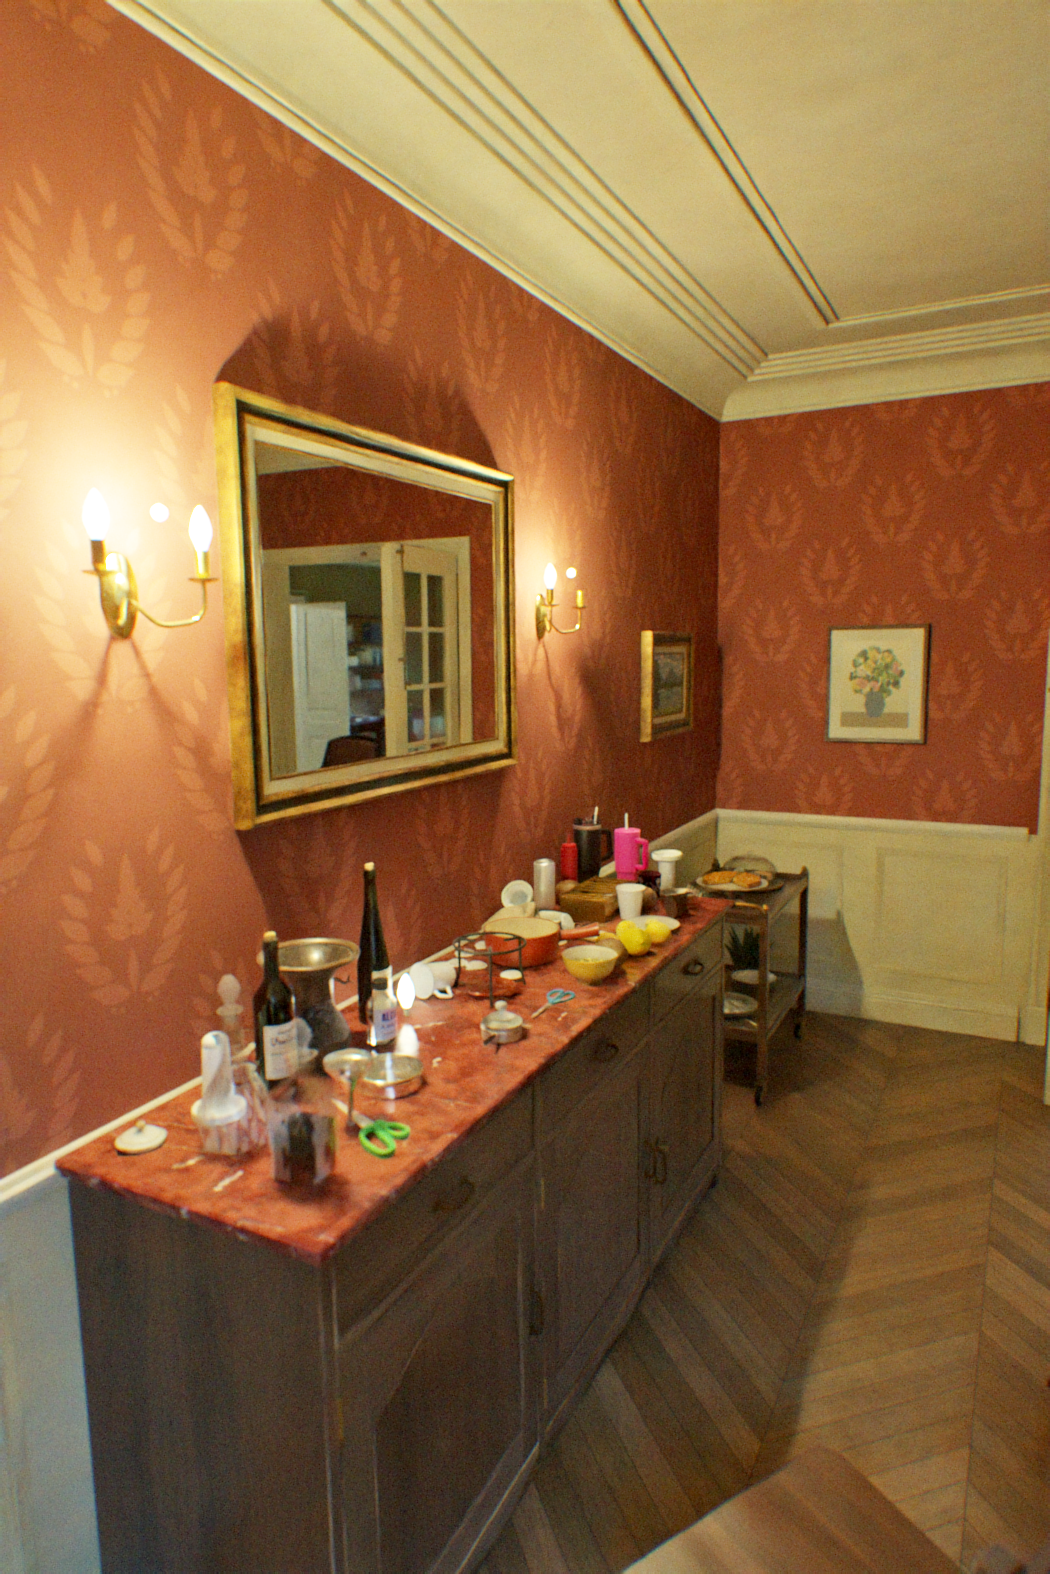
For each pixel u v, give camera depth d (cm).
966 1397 236.0
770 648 475.4
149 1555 166.2
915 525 438.6
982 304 364.6
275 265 199.3
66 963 163.9
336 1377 143.7
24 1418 161.2
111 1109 173.6
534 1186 201.3
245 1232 142.0
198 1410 155.2
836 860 473.5
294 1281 141.4
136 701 174.0
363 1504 151.8
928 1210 314.0
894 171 264.1
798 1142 358.3
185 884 186.3
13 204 148.9
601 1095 231.2
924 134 245.1
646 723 395.9
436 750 258.0
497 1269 189.4
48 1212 163.2
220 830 193.6
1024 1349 251.7
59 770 160.9
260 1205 146.8
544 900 307.9
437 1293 168.5
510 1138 190.1
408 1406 162.6
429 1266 166.0
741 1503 155.6
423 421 249.2
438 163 238.2
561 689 329.7
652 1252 270.2
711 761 488.4
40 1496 164.6
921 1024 463.5
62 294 157.0
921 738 446.7
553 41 205.1
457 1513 179.4
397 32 195.6
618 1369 247.1
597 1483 213.5
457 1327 175.9
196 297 181.5
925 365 421.6
